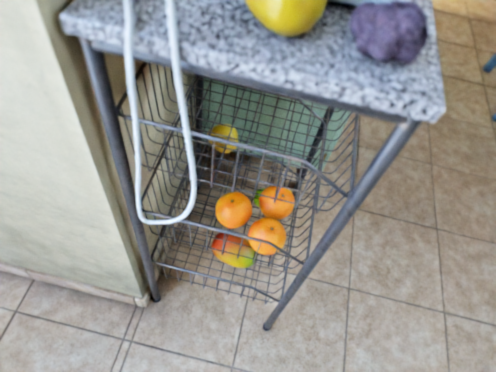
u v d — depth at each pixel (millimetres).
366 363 1038
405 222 1315
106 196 572
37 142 487
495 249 1298
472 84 1807
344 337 1070
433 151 1525
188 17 351
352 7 397
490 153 1559
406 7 320
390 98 327
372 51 335
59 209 645
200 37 337
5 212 709
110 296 1020
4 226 773
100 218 639
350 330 1082
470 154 1541
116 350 979
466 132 1612
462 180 1456
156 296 1018
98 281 957
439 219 1340
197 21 349
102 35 338
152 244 953
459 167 1493
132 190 581
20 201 653
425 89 335
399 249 1251
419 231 1301
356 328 1088
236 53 330
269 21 322
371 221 1300
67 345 972
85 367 949
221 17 358
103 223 653
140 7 351
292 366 1011
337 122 984
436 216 1346
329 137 1035
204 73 358
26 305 1013
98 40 344
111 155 552
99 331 999
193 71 359
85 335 990
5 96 424
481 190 1440
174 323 1034
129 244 755
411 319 1123
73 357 958
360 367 1030
